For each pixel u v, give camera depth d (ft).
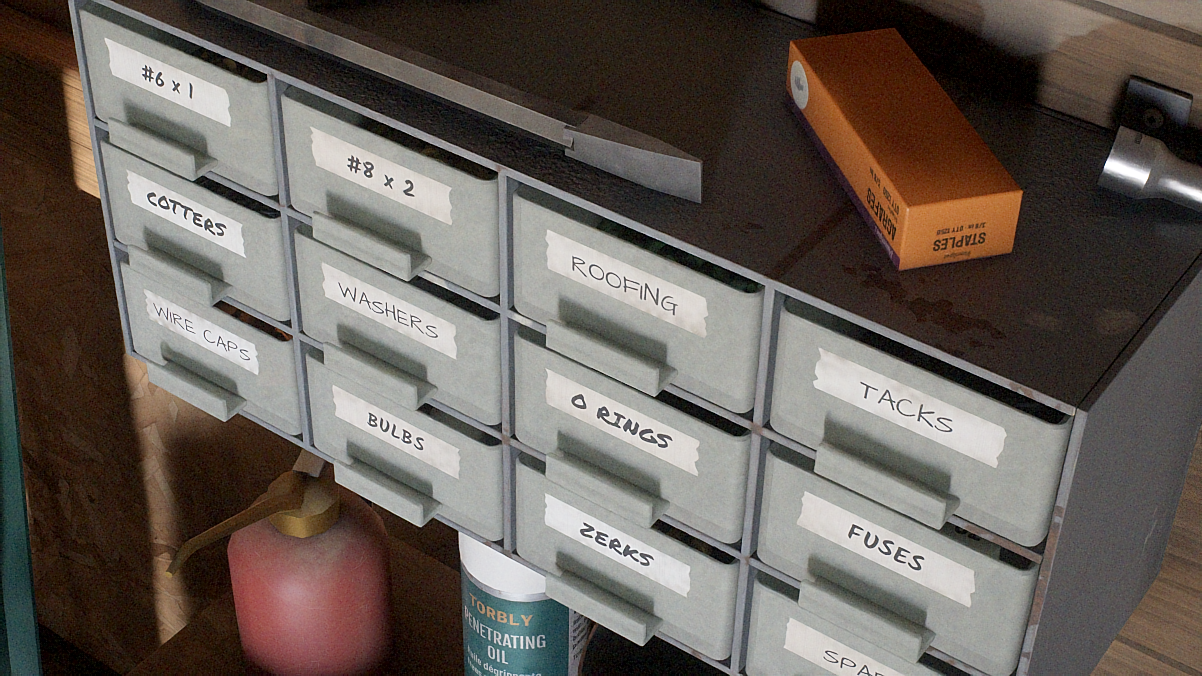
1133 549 2.452
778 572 2.365
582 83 2.431
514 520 2.646
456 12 2.564
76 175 3.926
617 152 2.242
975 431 2.047
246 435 4.289
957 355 2.025
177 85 2.564
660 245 2.354
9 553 4.029
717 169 2.287
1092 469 2.075
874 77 2.290
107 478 4.776
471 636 3.144
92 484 4.839
